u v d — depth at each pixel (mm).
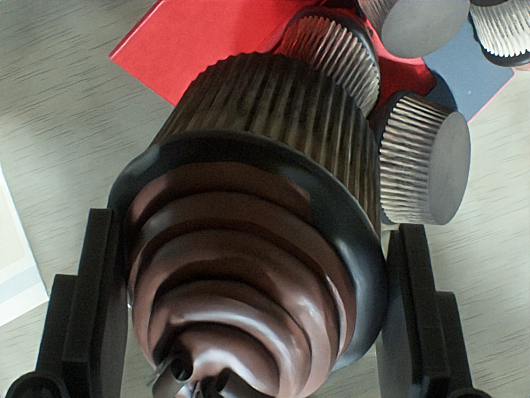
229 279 179
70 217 574
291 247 180
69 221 575
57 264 578
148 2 559
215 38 512
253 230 180
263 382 183
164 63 496
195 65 518
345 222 184
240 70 207
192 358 181
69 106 569
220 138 181
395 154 489
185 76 520
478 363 559
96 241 186
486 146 548
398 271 188
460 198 518
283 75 204
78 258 576
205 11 486
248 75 204
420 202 489
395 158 490
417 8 483
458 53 538
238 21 516
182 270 180
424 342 173
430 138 482
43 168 573
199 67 523
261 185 181
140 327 192
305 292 180
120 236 193
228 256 177
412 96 507
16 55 569
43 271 579
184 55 503
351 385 567
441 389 169
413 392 171
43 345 176
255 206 180
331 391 568
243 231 180
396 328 188
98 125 568
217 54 526
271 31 549
